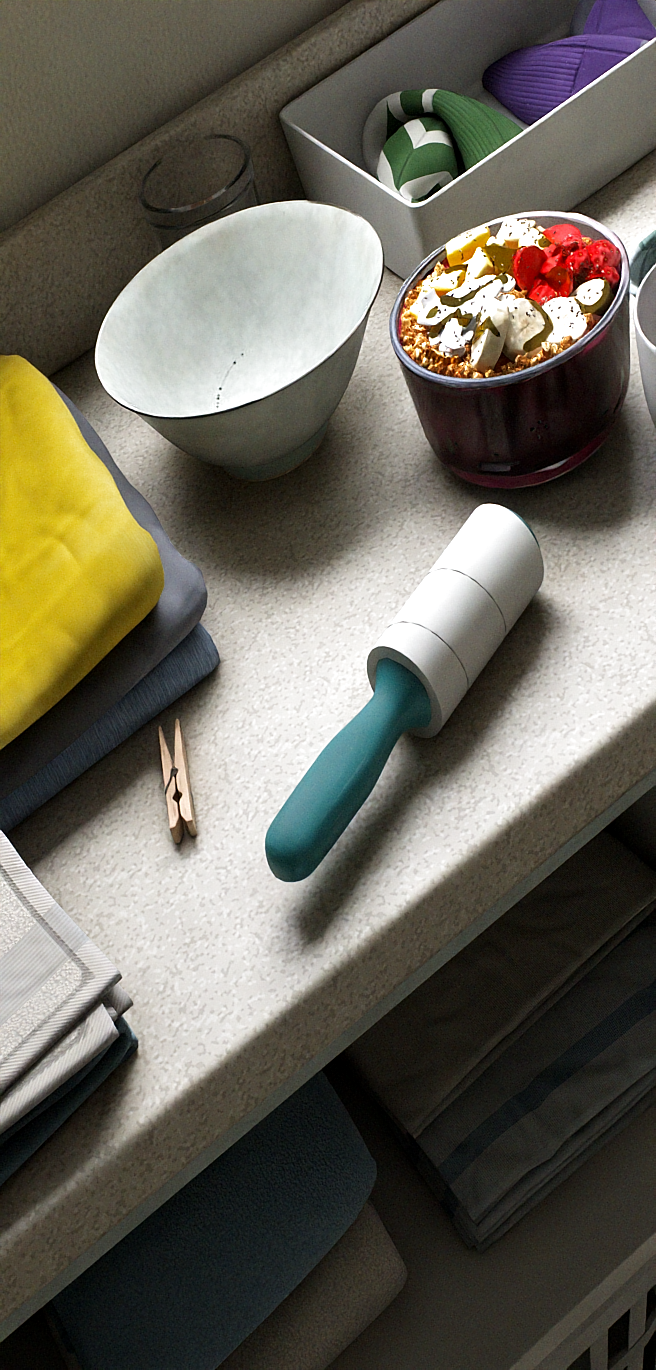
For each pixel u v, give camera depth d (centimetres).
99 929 93.0
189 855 94.5
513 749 92.6
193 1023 86.9
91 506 102.7
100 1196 83.6
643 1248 120.2
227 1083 85.3
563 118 120.4
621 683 93.4
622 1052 125.6
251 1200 115.5
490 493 107.0
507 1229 123.5
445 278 107.0
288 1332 118.0
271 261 119.5
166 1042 86.6
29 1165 84.2
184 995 88.3
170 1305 113.1
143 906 93.1
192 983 88.6
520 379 99.4
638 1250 120.0
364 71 134.3
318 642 102.7
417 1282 123.1
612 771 91.9
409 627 92.9
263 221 119.3
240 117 131.3
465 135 128.0
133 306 117.4
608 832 136.7
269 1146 117.0
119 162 128.1
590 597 98.4
